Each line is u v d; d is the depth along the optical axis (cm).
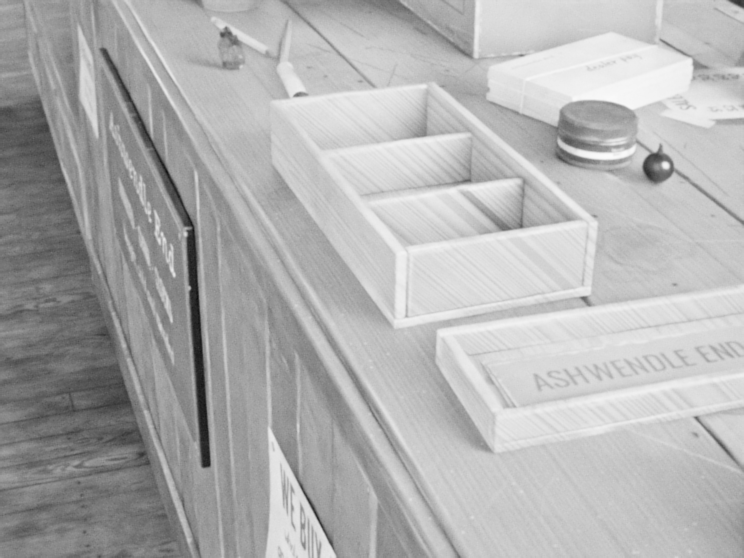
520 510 60.2
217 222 115.7
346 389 69.9
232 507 134.5
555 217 79.0
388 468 63.9
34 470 215.9
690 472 62.5
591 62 105.6
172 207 131.3
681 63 106.7
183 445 164.6
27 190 314.0
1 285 272.0
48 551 198.0
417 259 72.3
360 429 67.0
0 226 296.8
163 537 201.1
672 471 62.6
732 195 90.6
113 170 179.9
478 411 65.3
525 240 74.0
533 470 62.8
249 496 123.8
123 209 175.3
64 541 200.1
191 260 128.9
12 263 280.6
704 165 95.2
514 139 99.1
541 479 62.2
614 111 94.9
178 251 132.2
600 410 64.5
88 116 217.5
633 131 93.3
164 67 115.6
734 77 112.7
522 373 69.1
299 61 115.0
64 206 305.5
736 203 89.4
